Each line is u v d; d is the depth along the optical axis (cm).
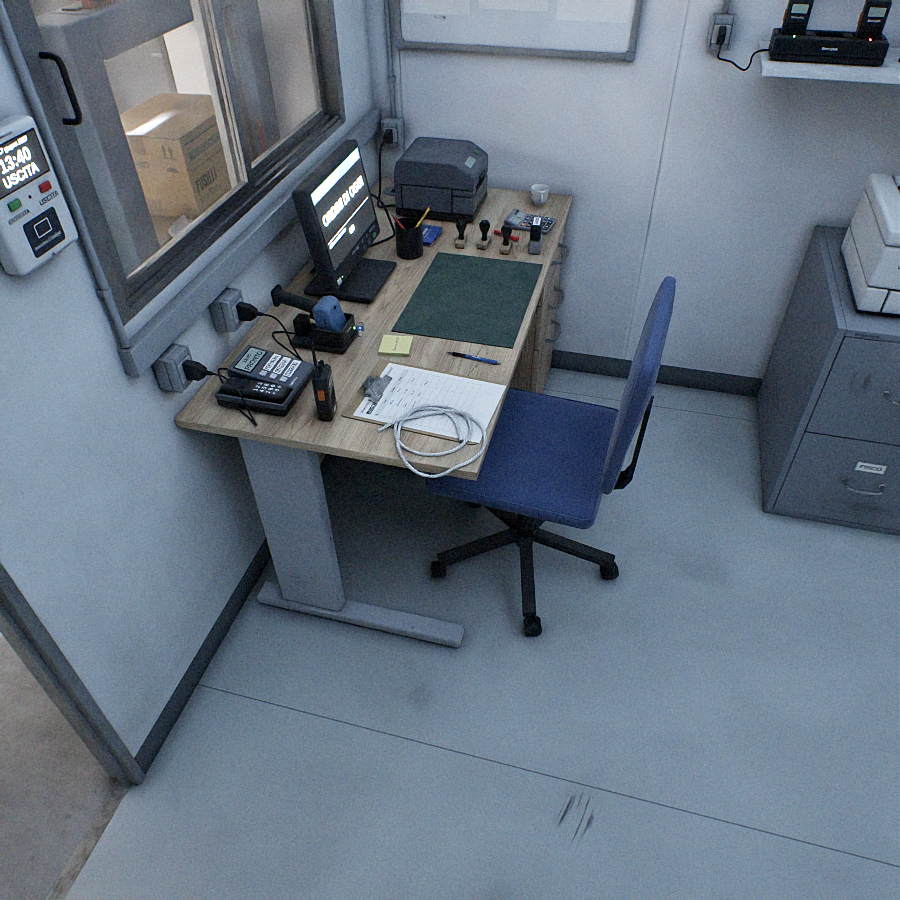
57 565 135.8
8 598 125.1
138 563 160.4
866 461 215.0
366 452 154.6
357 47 226.4
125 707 164.8
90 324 133.6
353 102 230.5
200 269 164.5
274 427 161.0
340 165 189.3
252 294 189.0
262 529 218.3
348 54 221.0
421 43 228.2
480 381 171.8
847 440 212.0
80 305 130.3
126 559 155.9
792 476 225.7
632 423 154.1
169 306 153.7
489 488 182.0
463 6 218.8
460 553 214.5
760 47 199.5
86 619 146.4
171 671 181.4
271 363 170.7
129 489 152.9
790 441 219.0
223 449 187.9
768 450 246.1
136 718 169.8
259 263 189.9
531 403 205.7
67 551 137.7
